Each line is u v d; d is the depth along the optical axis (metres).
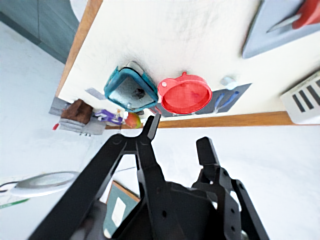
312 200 0.221
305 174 0.240
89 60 0.213
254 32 0.125
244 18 0.116
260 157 0.297
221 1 0.106
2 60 0.685
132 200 0.497
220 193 0.051
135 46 0.168
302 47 0.135
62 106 0.600
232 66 0.178
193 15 0.120
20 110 0.750
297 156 0.257
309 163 0.243
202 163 0.084
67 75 0.279
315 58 0.146
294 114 0.196
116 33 0.152
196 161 0.401
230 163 0.334
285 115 0.290
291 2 0.098
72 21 0.681
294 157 0.260
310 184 0.230
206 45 0.150
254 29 0.122
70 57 0.212
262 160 0.292
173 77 0.227
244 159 0.317
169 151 0.497
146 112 0.489
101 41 0.168
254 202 0.269
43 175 0.281
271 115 0.309
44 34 0.801
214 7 0.111
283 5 0.101
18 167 0.733
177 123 0.519
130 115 0.449
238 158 0.326
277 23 0.115
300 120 0.186
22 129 0.756
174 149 0.485
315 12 0.088
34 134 0.811
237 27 0.125
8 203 0.689
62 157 0.977
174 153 0.476
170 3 0.112
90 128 0.720
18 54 0.749
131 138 0.056
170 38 0.148
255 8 0.107
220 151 0.365
